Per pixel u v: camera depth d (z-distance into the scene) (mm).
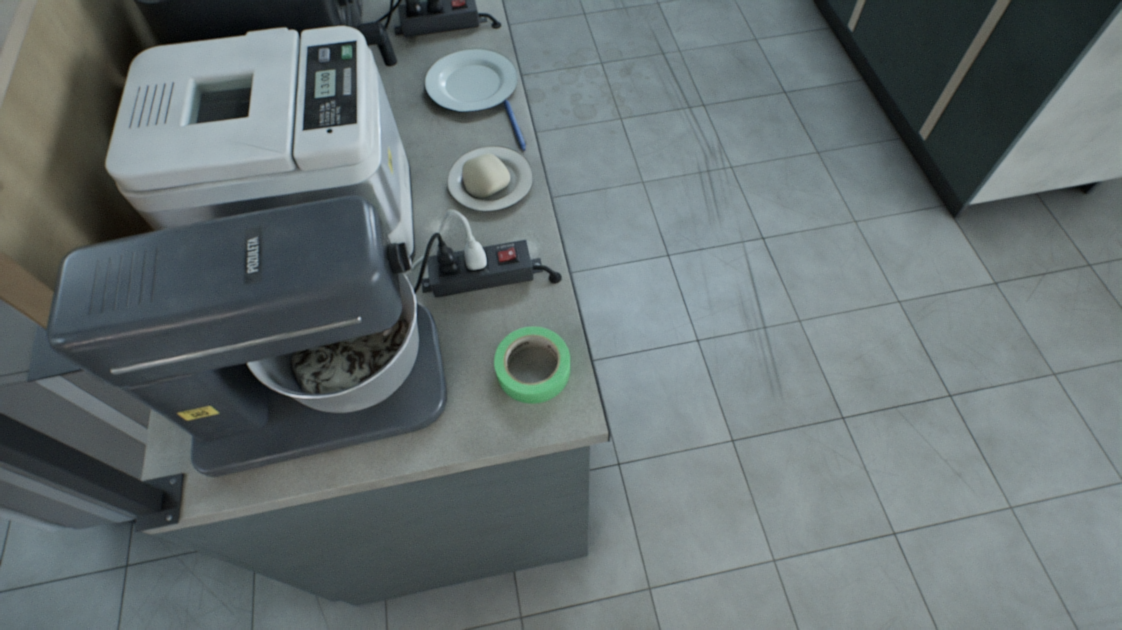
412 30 1354
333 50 911
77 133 914
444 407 928
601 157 2399
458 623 1618
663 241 2199
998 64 1878
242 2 972
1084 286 2075
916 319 2027
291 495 883
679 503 1756
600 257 2171
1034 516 1720
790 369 1949
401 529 1125
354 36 927
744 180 2328
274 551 1084
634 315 2055
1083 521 1711
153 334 652
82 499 1494
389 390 840
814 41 2703
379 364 883
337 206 716
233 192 842
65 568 1703
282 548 1078
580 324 1008
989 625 1591
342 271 672
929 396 1897
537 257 1074
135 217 1021
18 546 1734
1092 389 1897
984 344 1978
